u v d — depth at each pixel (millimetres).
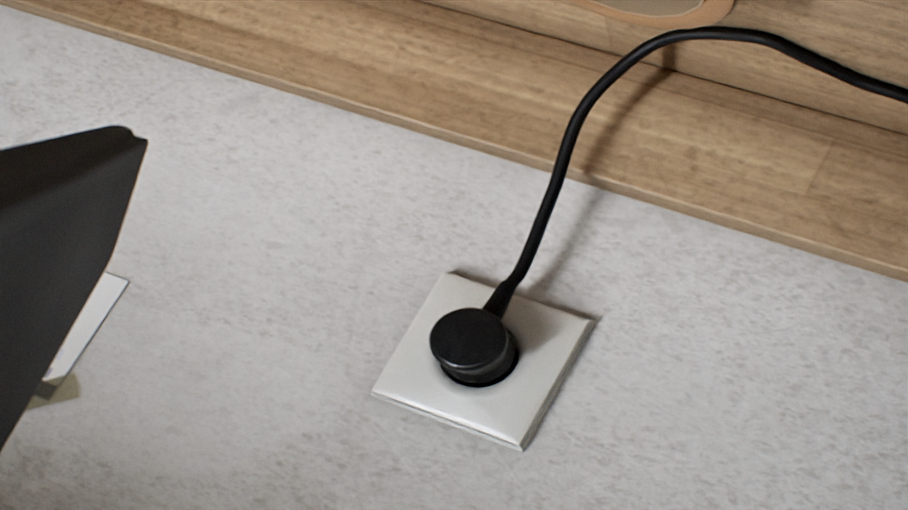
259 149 790
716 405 688
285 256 761
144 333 757
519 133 744
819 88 697
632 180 722
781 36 661
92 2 827
